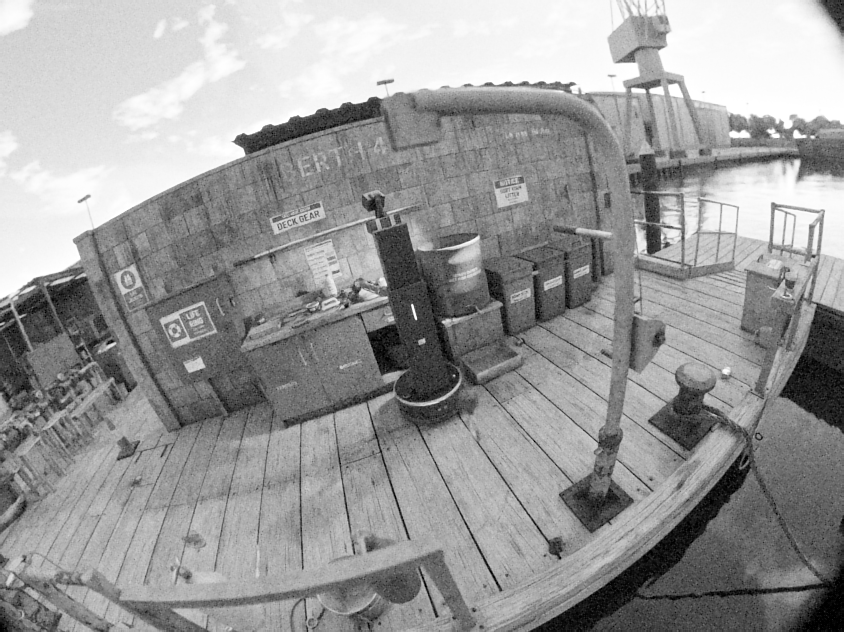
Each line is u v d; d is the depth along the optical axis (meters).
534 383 2.347
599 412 1.838
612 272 3.790
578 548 0.989
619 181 0.736
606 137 0.683
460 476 1.745
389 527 1.515
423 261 2.744
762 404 1.096
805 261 1.044
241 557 1.398
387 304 2.488
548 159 3.157
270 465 2.174
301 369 2.458
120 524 1.594
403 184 2.863
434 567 0.552
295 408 2.542
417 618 0.987
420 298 1.979
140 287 2.444
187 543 1.483
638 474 1.306
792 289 0.931
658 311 2.625
